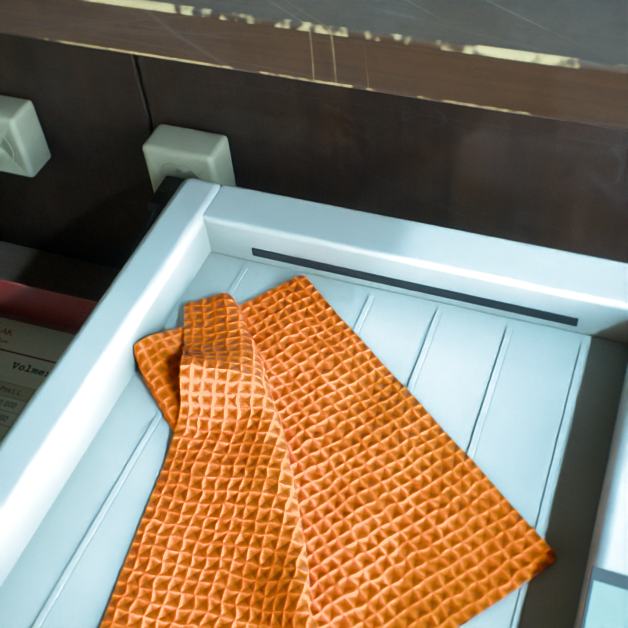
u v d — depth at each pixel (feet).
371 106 2.265
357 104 2.276
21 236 3.249
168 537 1.719
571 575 1.619
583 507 1.705
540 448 1.796
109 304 1.992
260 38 0.997
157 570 1.677
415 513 1.714
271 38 0.991
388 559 1.655
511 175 2.260
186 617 1.616
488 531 1.678
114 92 2.558
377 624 1.580
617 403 1.851
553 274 1.952
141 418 1.924
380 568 1.644
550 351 1.952
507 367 1.934
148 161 2.536
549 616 1.574
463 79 0.940
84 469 1.852
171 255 2.083
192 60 1.055
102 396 1.897
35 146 2.756
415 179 2.384
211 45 1.029
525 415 1.850
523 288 1.947
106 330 1.942
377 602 1.605
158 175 2.563
